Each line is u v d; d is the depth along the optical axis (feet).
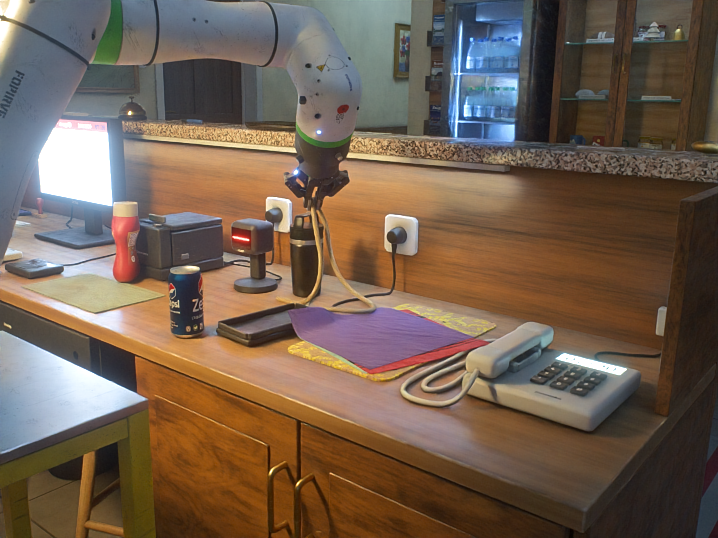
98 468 7.382
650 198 4.050
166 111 17.857
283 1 19.926
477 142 4.710
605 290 4.306
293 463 3.489
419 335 4.252
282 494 3.582
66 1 2.694
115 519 6.660
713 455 8.019
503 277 4.726
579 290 4.409
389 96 24.407
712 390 4.005
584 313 4.414
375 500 3.169
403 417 3.227
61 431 3.138
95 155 6.395
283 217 5.870
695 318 3.390
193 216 5.805
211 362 3.837
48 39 2.683
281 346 4.095
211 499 3.960
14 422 3.204
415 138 5.056
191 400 3.935
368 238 5.391
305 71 3.793
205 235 5.657
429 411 3.293
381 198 5.249
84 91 15.677
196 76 18.657
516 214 4.589
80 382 3.650
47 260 6.020
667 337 3.216
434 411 3.294
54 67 2.720
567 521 2.579
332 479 3.320
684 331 3.258
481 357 3.349
